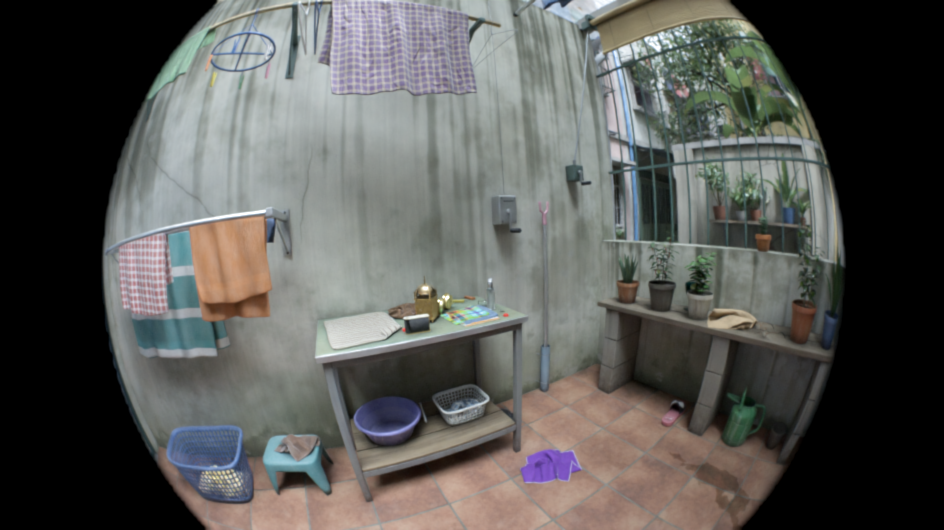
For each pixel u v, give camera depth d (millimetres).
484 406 1335
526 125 1637
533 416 1586
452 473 1168
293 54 999
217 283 819
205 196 926
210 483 628
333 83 861
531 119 1649
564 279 1888
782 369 863
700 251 1361
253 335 1096
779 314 919
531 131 1657
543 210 1751
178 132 778
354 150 1230
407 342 968
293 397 1198
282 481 972
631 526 717
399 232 1376
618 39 1472
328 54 855
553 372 1945
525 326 1779
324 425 1276
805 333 633
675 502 751
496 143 1559
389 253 1364
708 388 1090
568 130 1792
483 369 1674
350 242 1275
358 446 1087
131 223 679
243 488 747
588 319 2048
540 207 1680
